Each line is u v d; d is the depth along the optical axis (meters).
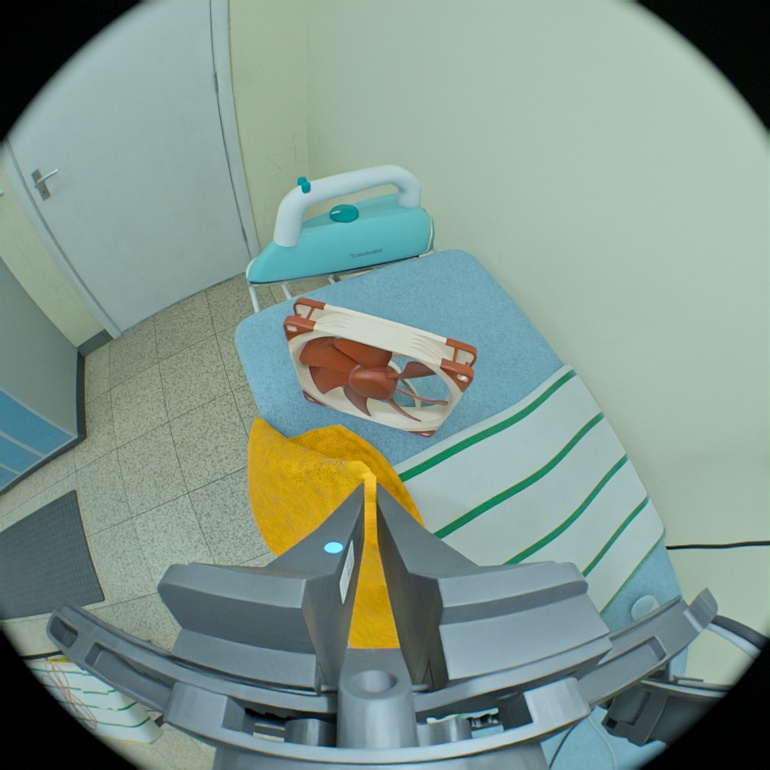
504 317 0.424
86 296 0.987
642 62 0.120
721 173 0.132
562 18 0.146
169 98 0.579
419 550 0.073
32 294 0.729
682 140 0.153
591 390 0.469
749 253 0.147
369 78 0.545
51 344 0.892
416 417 0.323
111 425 1.104
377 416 0.340
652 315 0.314
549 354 0.405
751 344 0.181
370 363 0.252
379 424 0.338
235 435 1.179
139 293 1.221
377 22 0.382
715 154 0.125
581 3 0.104
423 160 0.579
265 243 1.465
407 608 0.065
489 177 0.459
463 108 0.406
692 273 0.233
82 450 1.019
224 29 0.433
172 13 0.257
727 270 0.185
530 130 0.333
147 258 1.107
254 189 1.164
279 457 0.195
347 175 0.345
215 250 1.324
